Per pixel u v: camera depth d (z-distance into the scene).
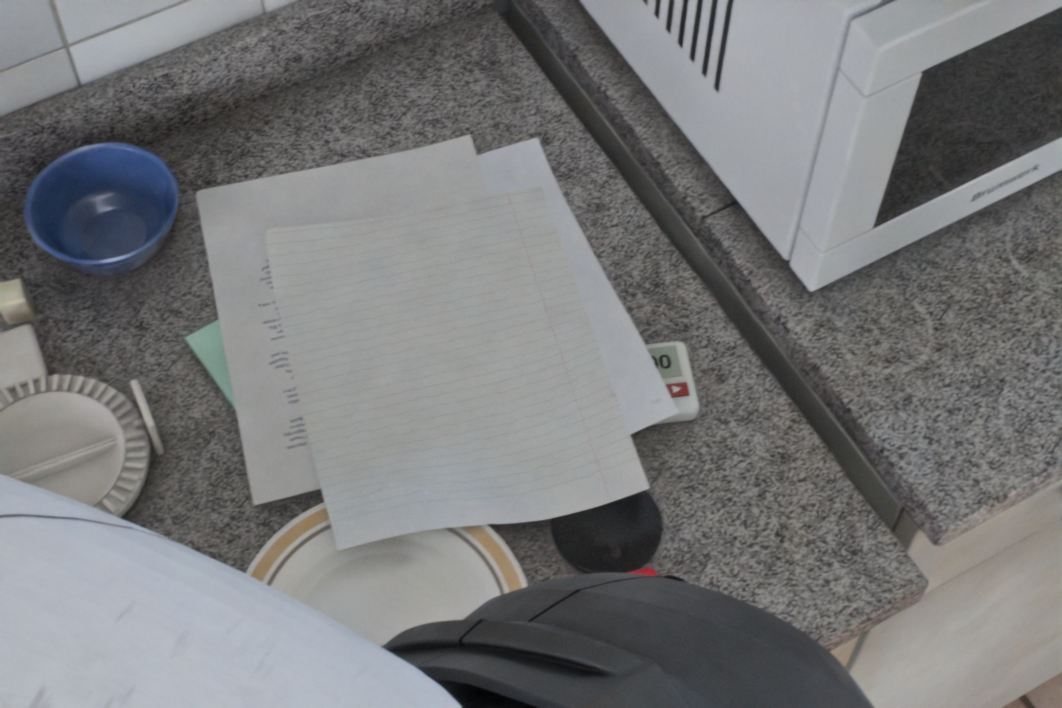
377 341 1.192
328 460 1.135
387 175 1.277
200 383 1.179
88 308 1.211
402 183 1.272
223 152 1.289
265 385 1.173
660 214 1.304
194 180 1.274
